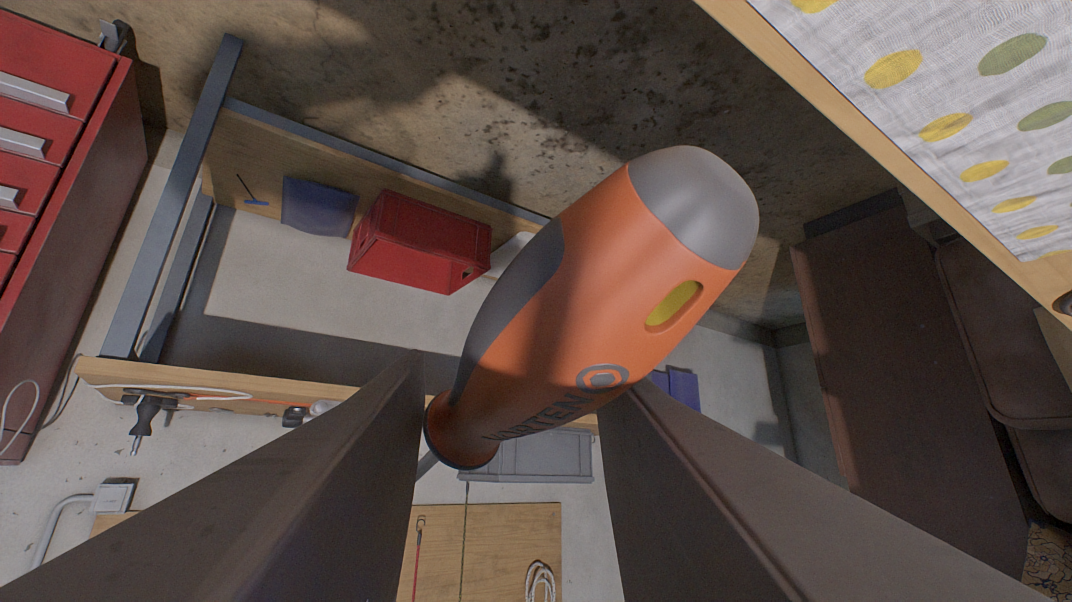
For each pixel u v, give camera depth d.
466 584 1.525
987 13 0.158
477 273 1.528
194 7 1.062
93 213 1.060
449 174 1.640
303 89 1.286
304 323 1.499
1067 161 0.230
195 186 1.440
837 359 1.656
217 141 1.169
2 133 0.833
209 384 0.871
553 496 1.832
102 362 0.794
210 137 1.054
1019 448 1.196
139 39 1.145
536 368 0.062
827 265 1.761
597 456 2.021
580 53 1.157
